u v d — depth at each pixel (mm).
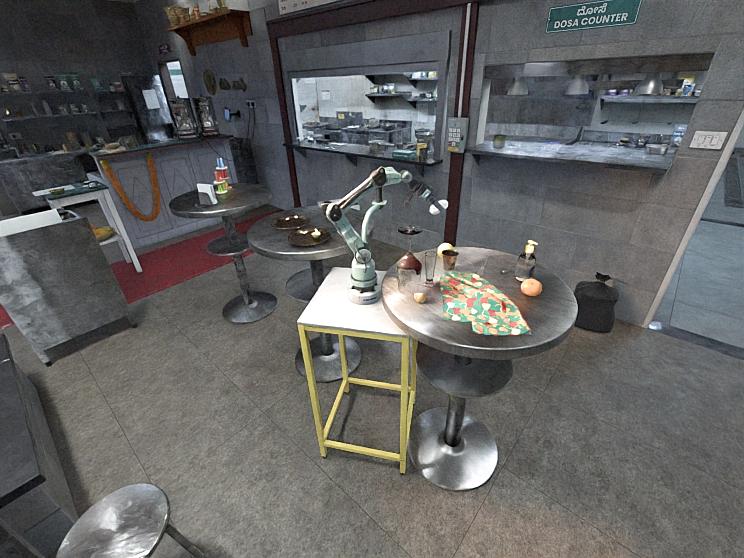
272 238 1757
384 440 1834
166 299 3138
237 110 4994
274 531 1482
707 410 1918
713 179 1992
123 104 6047
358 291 1398
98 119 5975
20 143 5369
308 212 2084
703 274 3158
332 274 1620
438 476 1633
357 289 1399
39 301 2253
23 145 5293
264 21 3918
